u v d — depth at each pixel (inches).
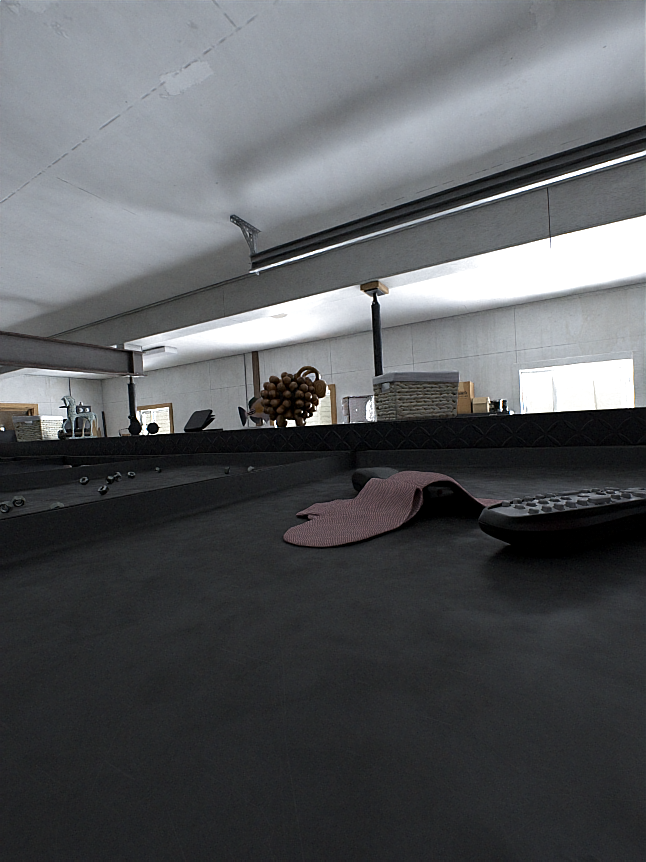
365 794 4.33
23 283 122.96
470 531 14.36
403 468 35.03
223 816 4.16
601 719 5.19
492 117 65.17
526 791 4.25
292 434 44.60
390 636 7.58
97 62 51.55
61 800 4.42
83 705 6.03
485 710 5.50
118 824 4.11
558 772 4.45
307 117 63.27
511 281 146.16
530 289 156.55
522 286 152.44
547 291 160.14
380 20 48.23
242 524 17.33
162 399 297.98
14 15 44.89
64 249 102.63
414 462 35.77
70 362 144.55
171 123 62.84
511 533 11.06
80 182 76.03
